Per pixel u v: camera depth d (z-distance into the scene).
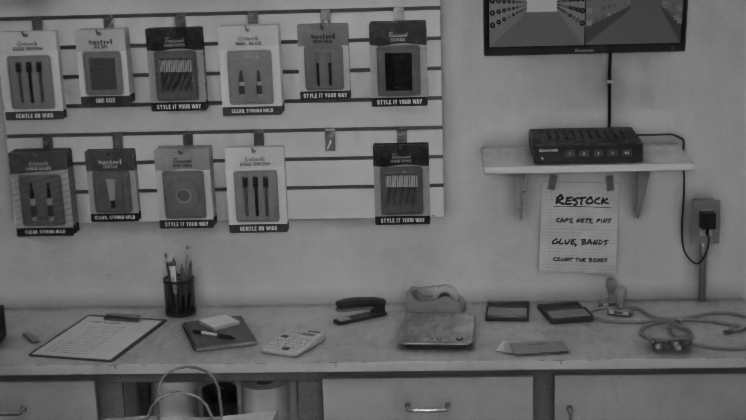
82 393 3.287
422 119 3.499
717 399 3.207
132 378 3.293
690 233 3.556
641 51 3.328
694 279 3.586
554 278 3.605
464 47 3.470
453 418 3.253
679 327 3.380
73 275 3.672
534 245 3.586
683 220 3.549
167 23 3.473
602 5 3.284
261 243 3.623
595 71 3.467
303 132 3.523
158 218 3.599
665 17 3.289
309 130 3.534
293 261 3.631
